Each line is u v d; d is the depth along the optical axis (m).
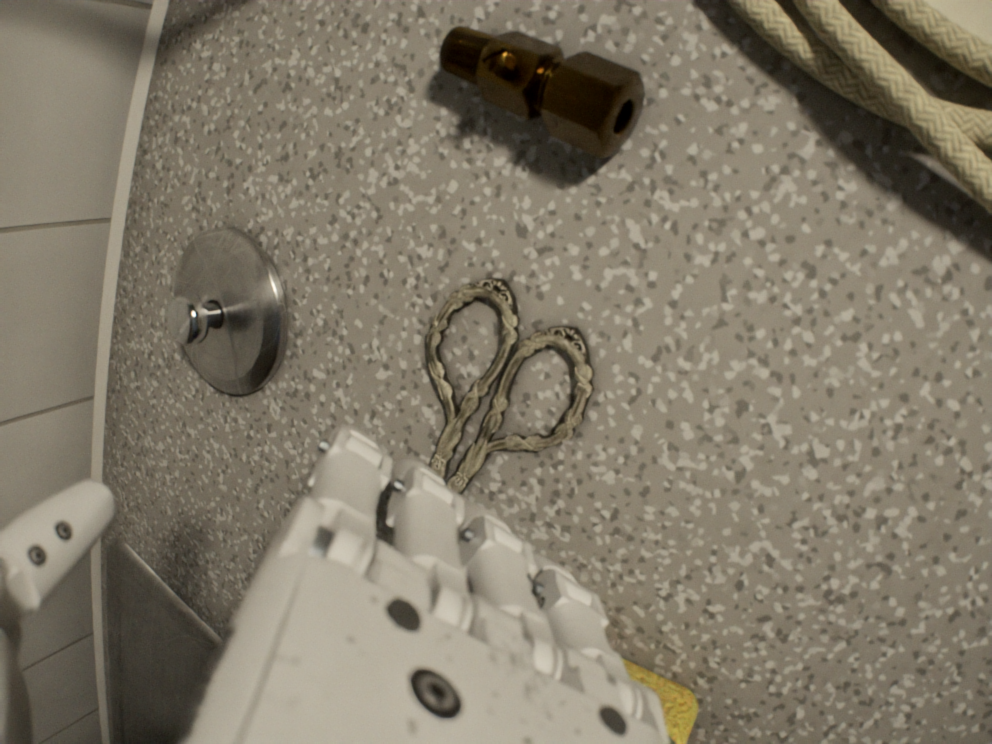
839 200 0.147
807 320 0.158
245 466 0.278
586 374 0.188
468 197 0.196
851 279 0.150
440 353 0.215
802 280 0.156
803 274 0.156
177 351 0.285
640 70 0.163
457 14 0.183
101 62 0.236
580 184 0.179
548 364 0.197
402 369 0.224
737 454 0.175
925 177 0.135
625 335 0.183
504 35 0.164
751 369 0.168
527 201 0.188
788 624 0.178
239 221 0.246
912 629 0.159
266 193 0.236
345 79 0.208
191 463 0.299
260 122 0.230
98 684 0.438
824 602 0.171
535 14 0.172
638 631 0.203
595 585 0.207
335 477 0.126
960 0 0.120
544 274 0.191
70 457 0.328
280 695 0.067
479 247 0.199
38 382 0.289
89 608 0.396
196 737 0.063
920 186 0.136
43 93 0.221
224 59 0.232
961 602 0.151
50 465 0.318
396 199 0.209
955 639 0.153
